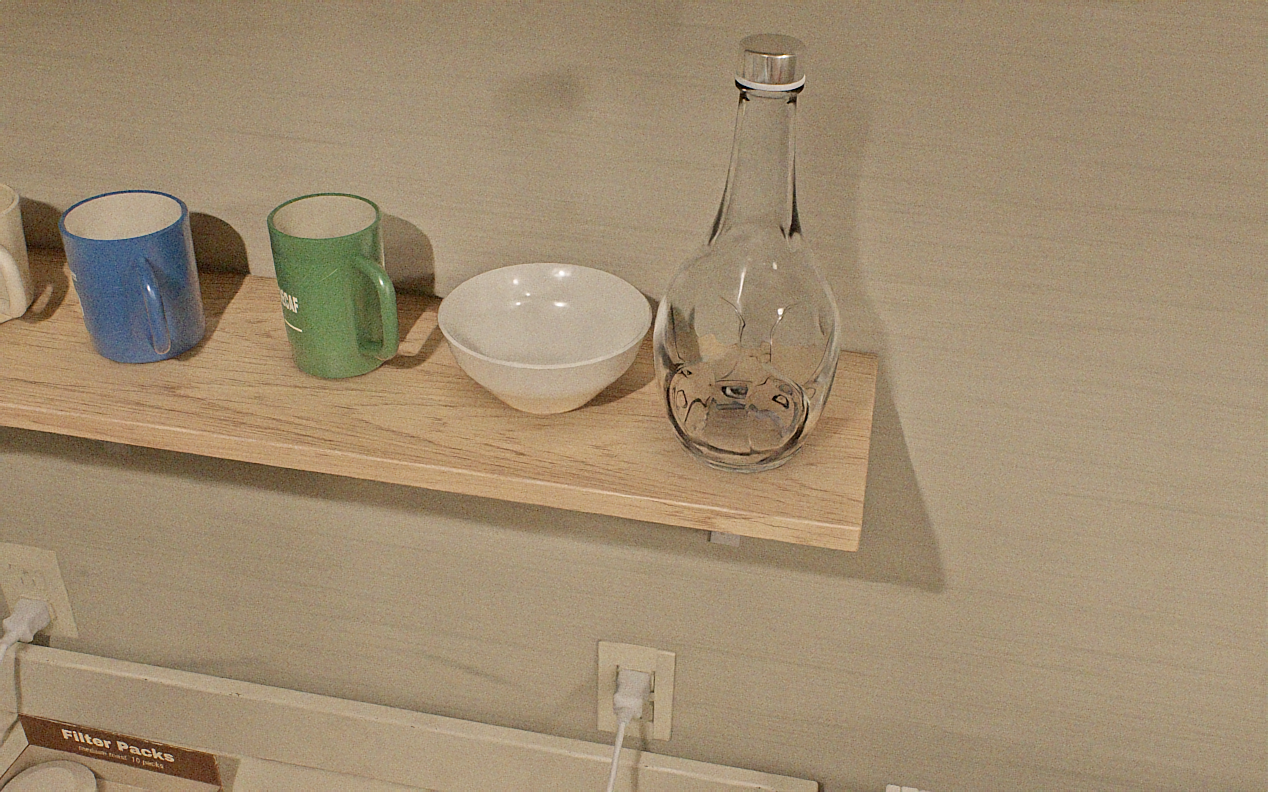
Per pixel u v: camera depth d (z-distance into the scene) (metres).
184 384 0.868
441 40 0.867
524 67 0.866
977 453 0.964
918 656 1.087
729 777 1.170
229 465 1.120
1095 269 0.866
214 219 0.982
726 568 1.075
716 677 1.147
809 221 0.887
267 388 0.867
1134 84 0.795
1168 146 0.811
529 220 0.929
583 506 0.793
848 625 1.083
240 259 0.998
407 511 1.109
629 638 1.141
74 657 1.268
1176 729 1.076
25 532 1.219
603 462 0.809
